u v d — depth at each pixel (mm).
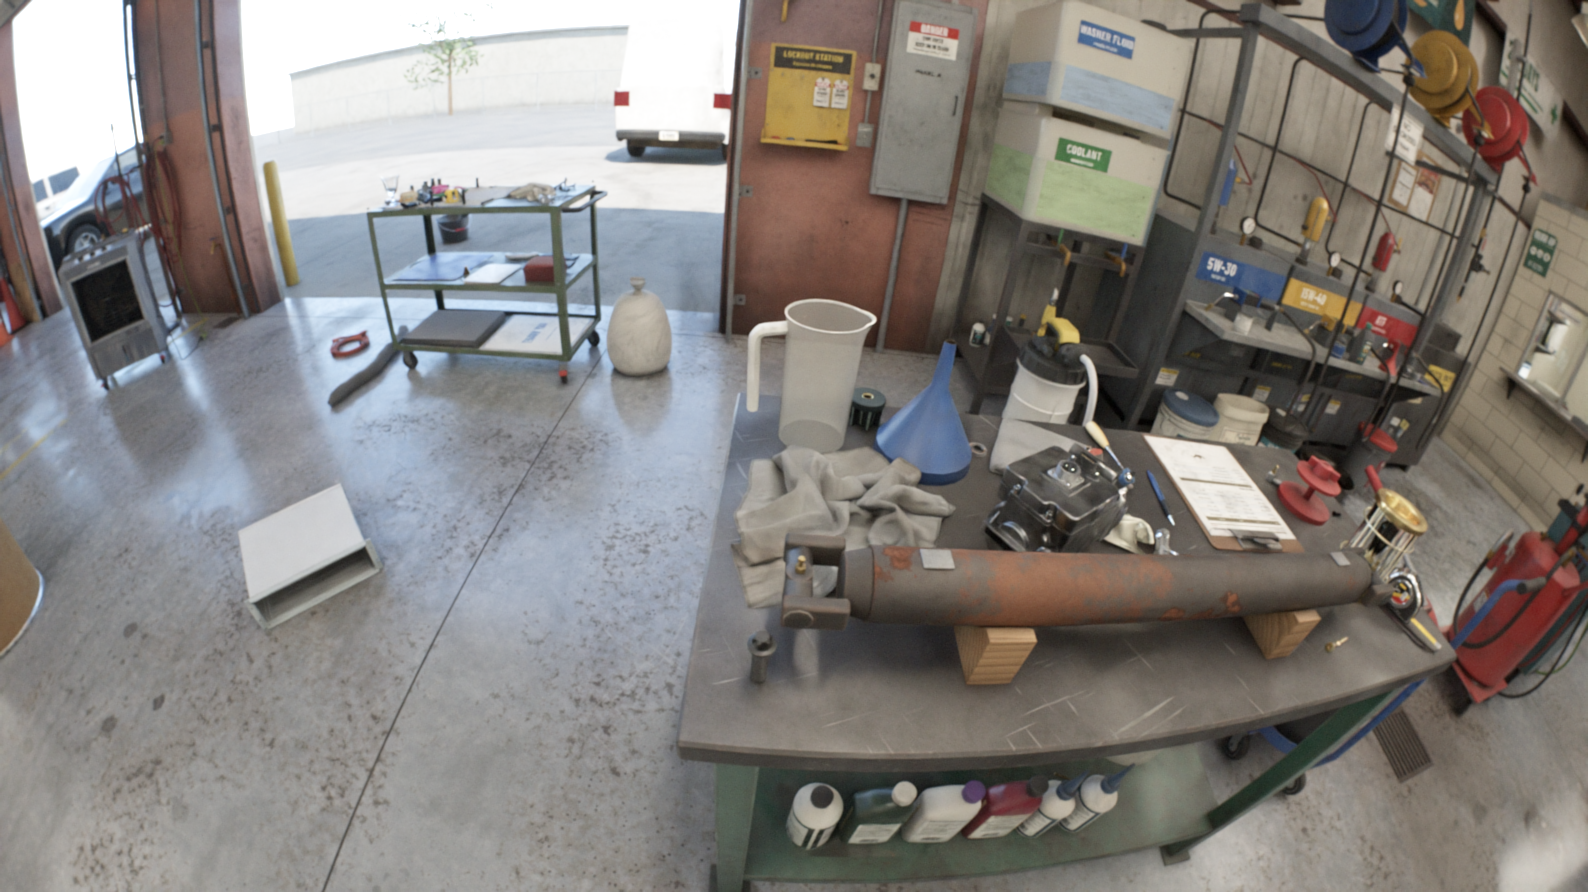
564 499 1988
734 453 821
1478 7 1482
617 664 1454
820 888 1001
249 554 1348
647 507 2004
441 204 2188
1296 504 798
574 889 932
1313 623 502
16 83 1688
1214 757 1233
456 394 2499
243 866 709
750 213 2893
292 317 3136
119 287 2084
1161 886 940
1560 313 1955
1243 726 478
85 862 454
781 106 2574
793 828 887
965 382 3055
